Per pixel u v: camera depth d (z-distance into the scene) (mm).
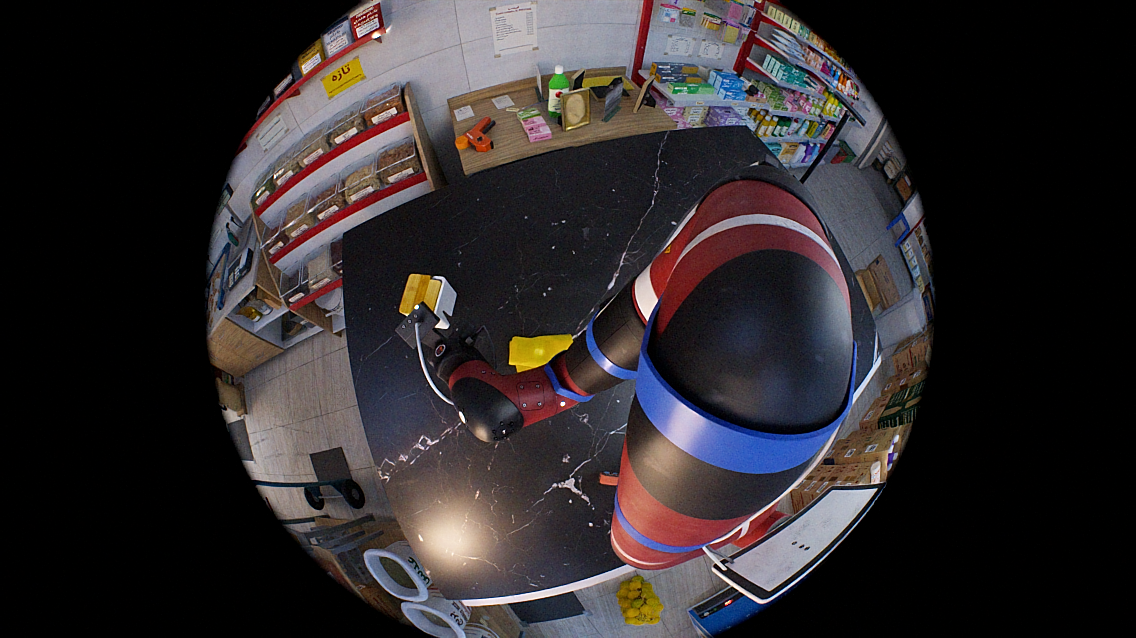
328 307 1453
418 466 657
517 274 862
